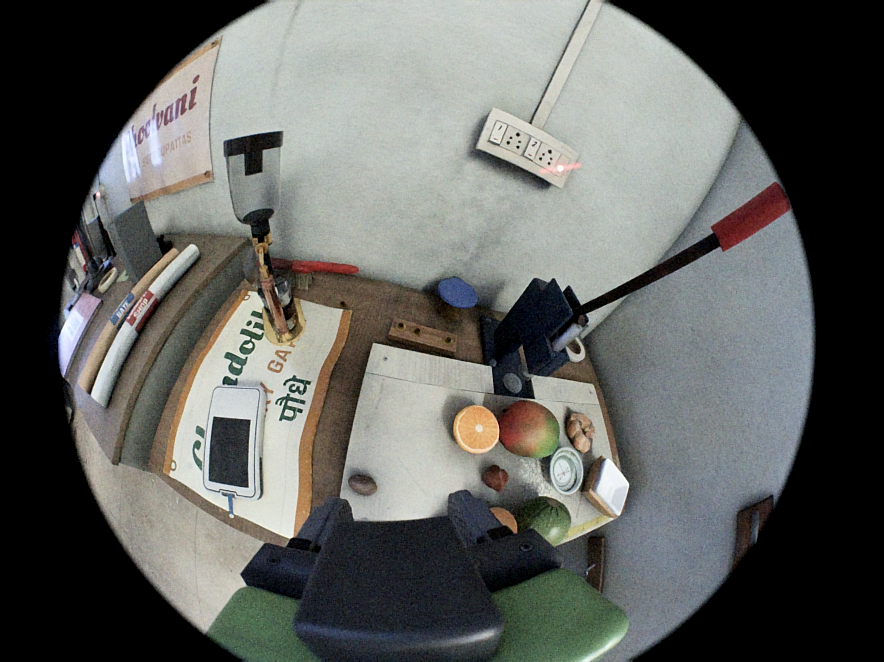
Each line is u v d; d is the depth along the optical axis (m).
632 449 0.402
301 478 0.243
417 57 0.154
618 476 0.297
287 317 0.380
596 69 0.104
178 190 0.225
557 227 0.411
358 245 0.482
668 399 0.340
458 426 0.300
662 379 0.373
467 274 0.543
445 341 0.463
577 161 0.283
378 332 0.453
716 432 0.175
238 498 0.167
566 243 0.440
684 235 0.304
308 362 0.360
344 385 0.360
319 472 0.260
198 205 0.302
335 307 0.458
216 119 0.139
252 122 0.192
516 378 0.439
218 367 0.282
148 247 0.186
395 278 0.563
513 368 0.478
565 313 0.289
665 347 0.380
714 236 0.074
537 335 0.350
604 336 0.617
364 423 0.299
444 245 0.480
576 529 0.252
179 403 0.204
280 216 0.398
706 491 0.136
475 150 0.304
